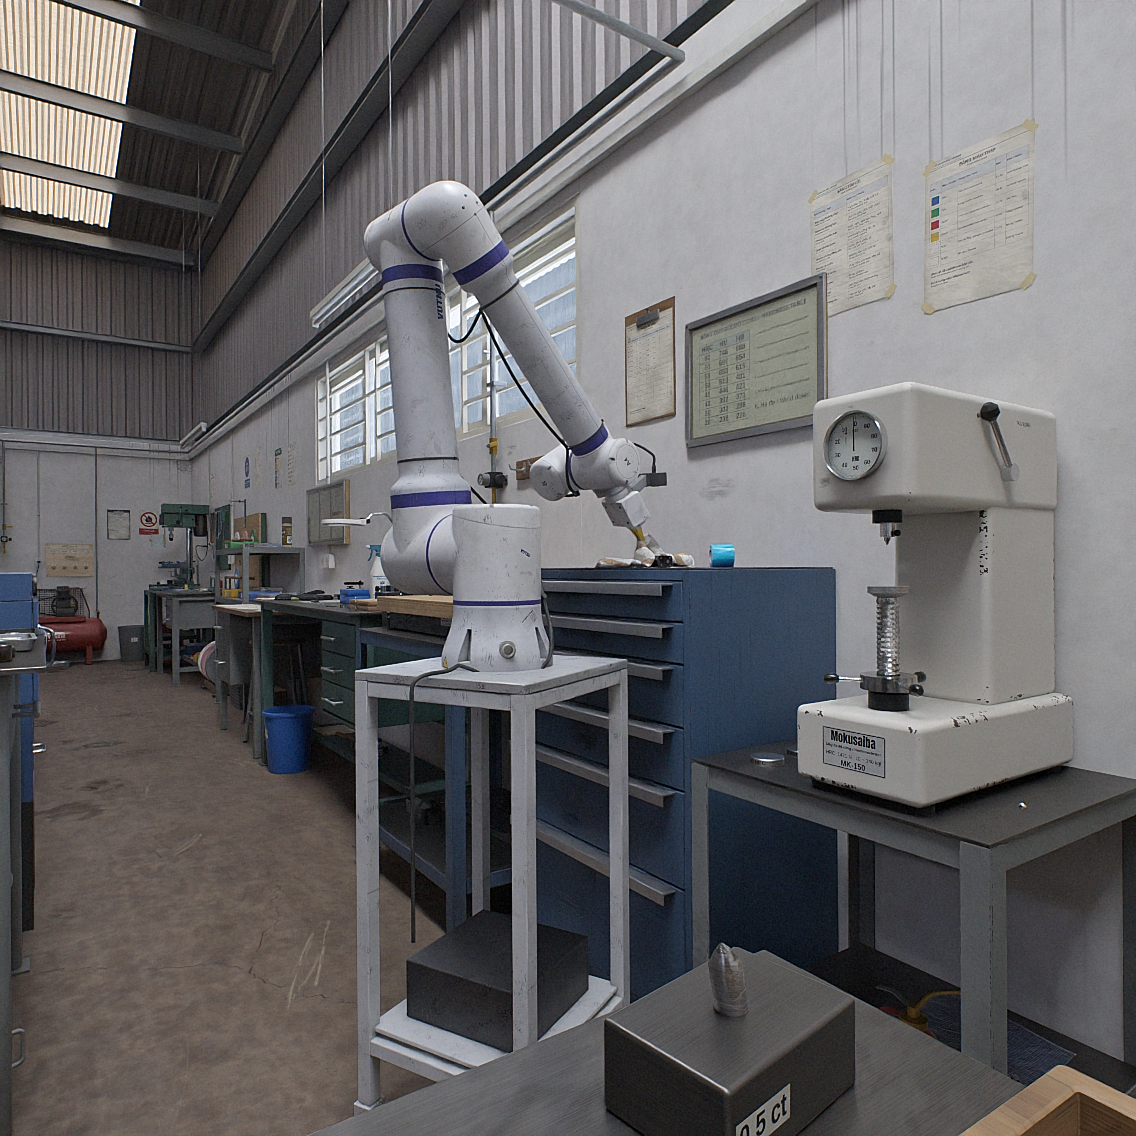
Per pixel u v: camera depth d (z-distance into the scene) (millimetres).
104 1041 1665
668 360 2221
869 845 1690
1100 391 1322
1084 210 1340
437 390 1478
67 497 8535
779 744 1547
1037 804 1150
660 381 2250
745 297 1983
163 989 1869
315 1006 1792
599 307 2499
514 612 1335
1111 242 1307
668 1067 205
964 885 1014
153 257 8895
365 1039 1329
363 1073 1331
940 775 1108
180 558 9158
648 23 2508
